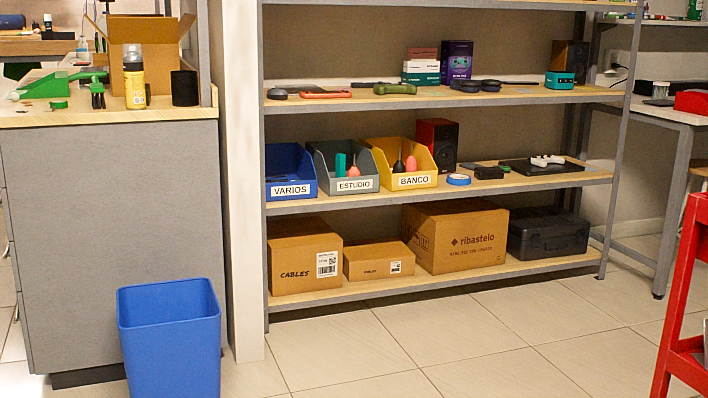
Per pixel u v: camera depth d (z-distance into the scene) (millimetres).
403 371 2146
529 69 2922
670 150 3375
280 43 2494
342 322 2464
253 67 1889
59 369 1958
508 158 3023
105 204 1864
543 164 2739
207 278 1921
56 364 1950
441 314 2542
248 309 2113
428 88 2560
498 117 2938
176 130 1874
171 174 1906
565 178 2659
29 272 1843
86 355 1975
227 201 2020
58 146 1772
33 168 1766
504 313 2559
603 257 2852
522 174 2694
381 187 2471
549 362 2212
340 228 2821
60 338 1931
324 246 2405
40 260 1844
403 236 2813
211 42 2068
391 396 2004
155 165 1882
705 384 1187
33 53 3811
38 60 3847
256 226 2038
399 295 2700
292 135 2620
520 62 2894
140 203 1899
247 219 2021
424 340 2343
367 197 2355
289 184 2271
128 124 1822
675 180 2548
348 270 2528
